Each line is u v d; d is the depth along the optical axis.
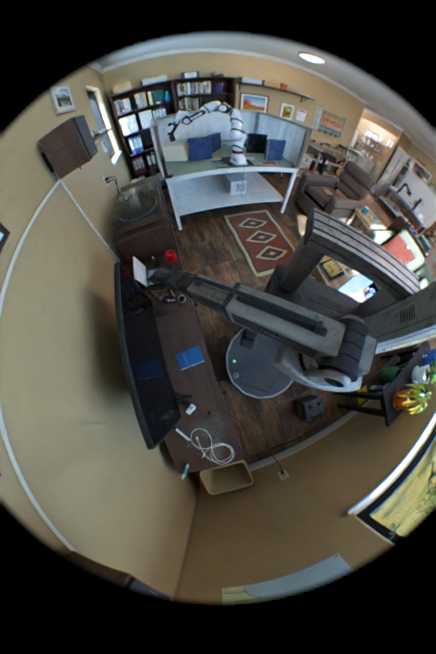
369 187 1.283
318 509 0.410
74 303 0.560
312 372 0.402
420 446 0.306
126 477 0.428
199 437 0.817
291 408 1.368
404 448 0.399
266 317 0.417
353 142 2.399
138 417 0.438
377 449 0.588
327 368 0.350
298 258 0.394
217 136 1.348
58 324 0.438
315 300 0.530
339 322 0.354
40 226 0.346
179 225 1.924
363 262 0.282
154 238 1.077
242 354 1.290
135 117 1.069
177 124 0.948
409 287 0.259
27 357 0.263
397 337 0.283
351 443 0.843
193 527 0.502
